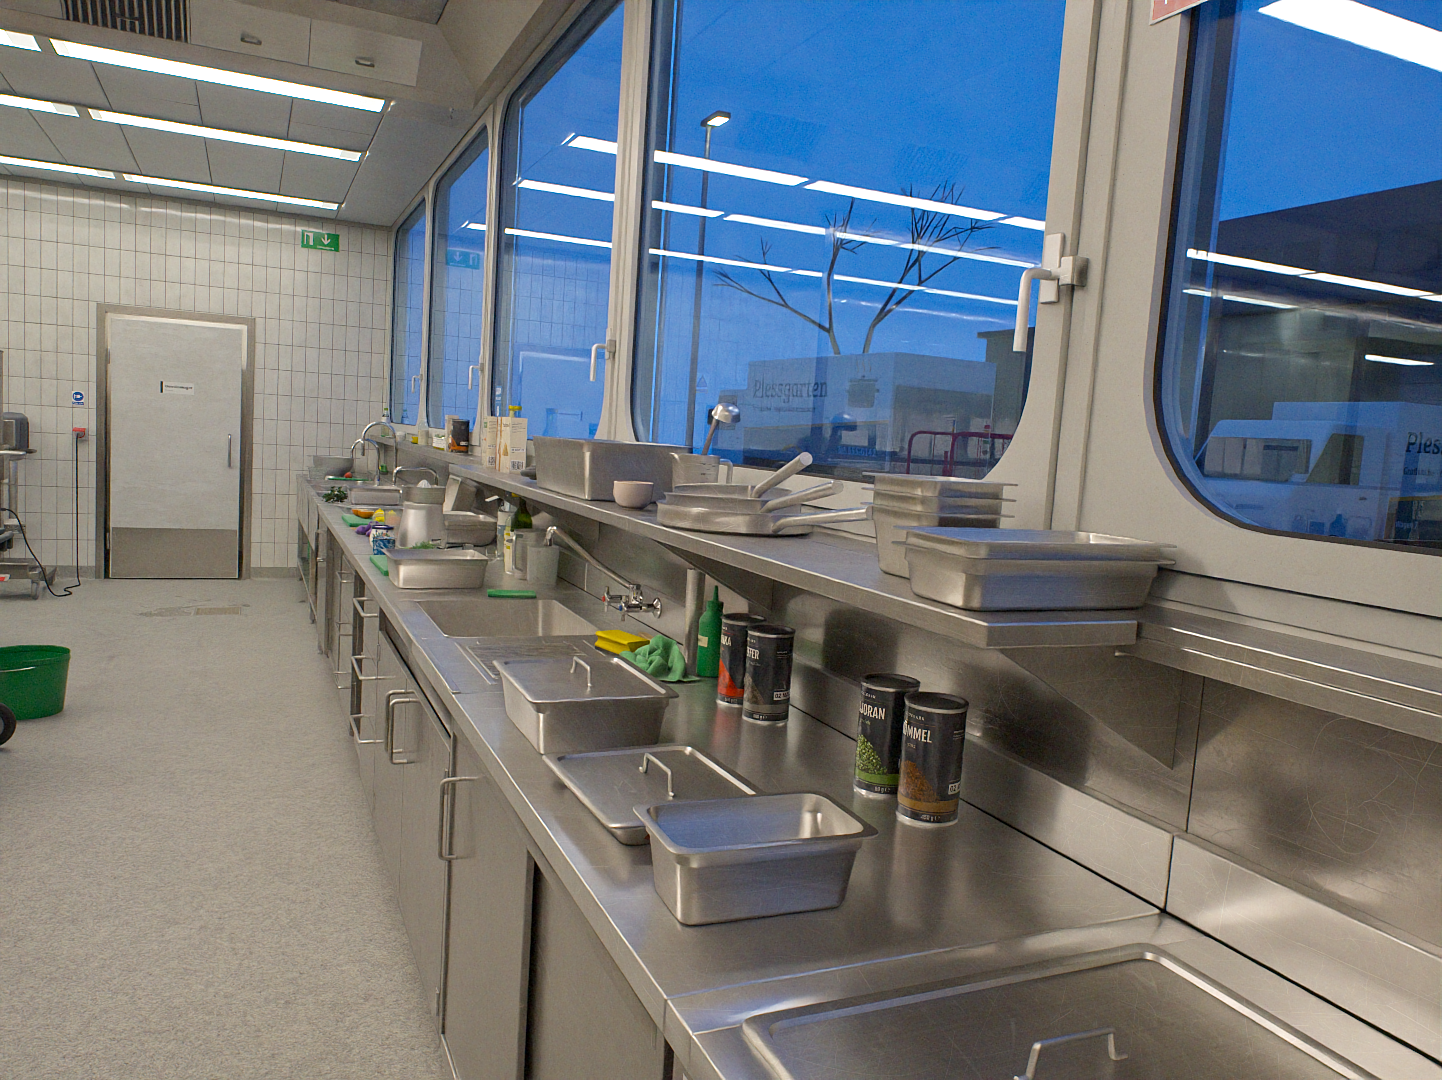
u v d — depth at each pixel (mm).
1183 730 1315
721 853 1168
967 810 1629
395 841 2851
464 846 2006
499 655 2448
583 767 1602
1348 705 1003
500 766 1705
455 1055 2052
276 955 2794
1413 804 1056
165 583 8329
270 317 8588
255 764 4269
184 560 8556
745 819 1326
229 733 4648
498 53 4755
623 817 1406
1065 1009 1061
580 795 1464
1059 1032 1018
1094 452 1478
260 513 8733
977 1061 960
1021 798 1550
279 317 8617
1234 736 1247
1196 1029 1039
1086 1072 954
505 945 1685
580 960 1383
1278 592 1211
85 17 4623
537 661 2019
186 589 8125
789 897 1221
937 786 1545
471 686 2188
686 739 1909
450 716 2242
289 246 8583
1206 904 1251
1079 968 1146
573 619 3114
